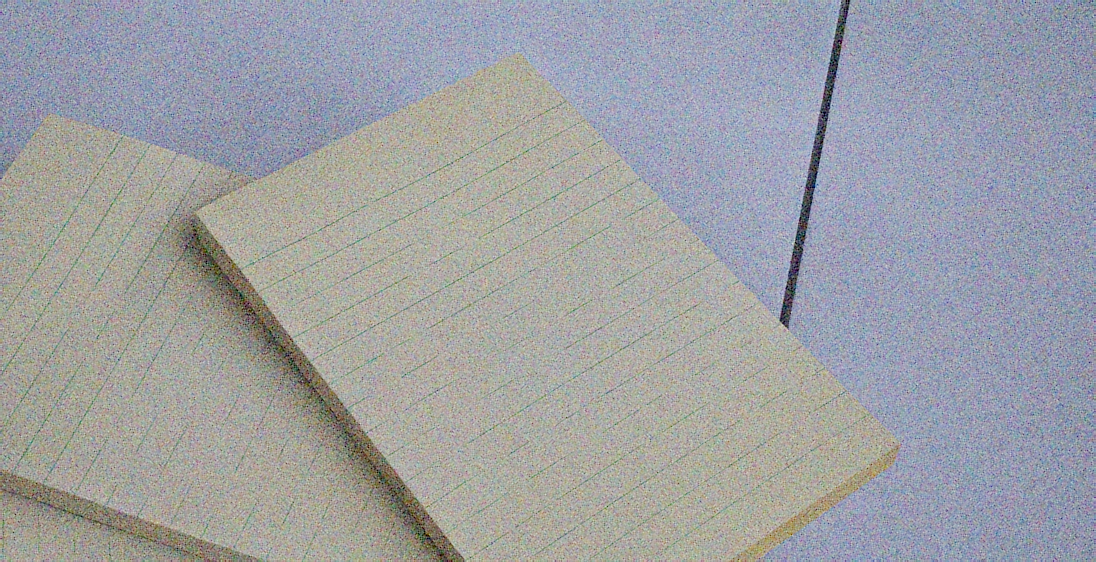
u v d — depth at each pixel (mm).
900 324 480
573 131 436
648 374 391
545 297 403
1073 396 468
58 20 539
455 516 366
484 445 377
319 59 533
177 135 512
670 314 403
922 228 502
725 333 401
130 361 399
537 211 420
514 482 371
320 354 389
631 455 377
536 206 421
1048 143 525
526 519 366
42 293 409
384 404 382
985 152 521
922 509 445
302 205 415
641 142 518
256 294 399
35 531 382
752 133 522
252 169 505
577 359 393
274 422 390
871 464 381
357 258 407
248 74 528
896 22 554
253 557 370
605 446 378
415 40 540
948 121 528
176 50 533
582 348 395
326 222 412
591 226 418
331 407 390
